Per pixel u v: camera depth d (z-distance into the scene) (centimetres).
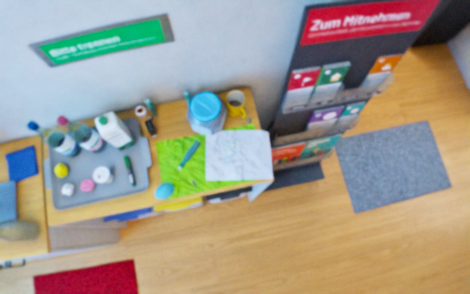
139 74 99.0
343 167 213.0
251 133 120.0
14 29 65.3
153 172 115.7
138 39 80.8
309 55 88.7
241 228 201.9
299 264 195.6
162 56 92.0
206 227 202.1
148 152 115.3
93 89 101.3
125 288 190.7
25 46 72.1
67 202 112.0
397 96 229.2
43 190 119.1
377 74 105.8
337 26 78.6
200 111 105.5
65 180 114.4
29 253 111.7
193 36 85.7
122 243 199.0
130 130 120.0
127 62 90.9
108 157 116.9
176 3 71.5
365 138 219.0
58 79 90.4
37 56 77.2
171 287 191.6
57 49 76.1
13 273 192.2
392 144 217.8
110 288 190.5
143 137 117.0
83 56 82.0
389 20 79.6
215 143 118.8
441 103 228.1
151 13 72.9
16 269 193.0
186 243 199.2
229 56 100.1
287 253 197.5
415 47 242.4
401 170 212.4
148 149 115.7
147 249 198.0
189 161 116.8
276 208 205.6
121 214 160.1
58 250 120.4
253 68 111.5
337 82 103.6
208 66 103.5
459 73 236.2
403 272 193.3
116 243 190.8
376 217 203.8
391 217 203.7
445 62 238.9
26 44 71.5
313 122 133.5
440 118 224.4
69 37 73.1
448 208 205.0
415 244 198.4
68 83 94.0
